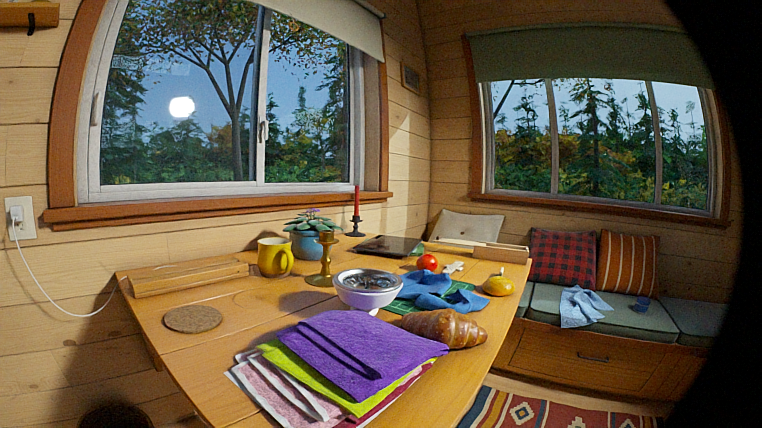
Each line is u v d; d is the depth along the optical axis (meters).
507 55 1.200
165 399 0.705
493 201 1.464
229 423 0.200
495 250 0.726
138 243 0.648
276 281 0.615
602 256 0.908
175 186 0.794
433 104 1.668
